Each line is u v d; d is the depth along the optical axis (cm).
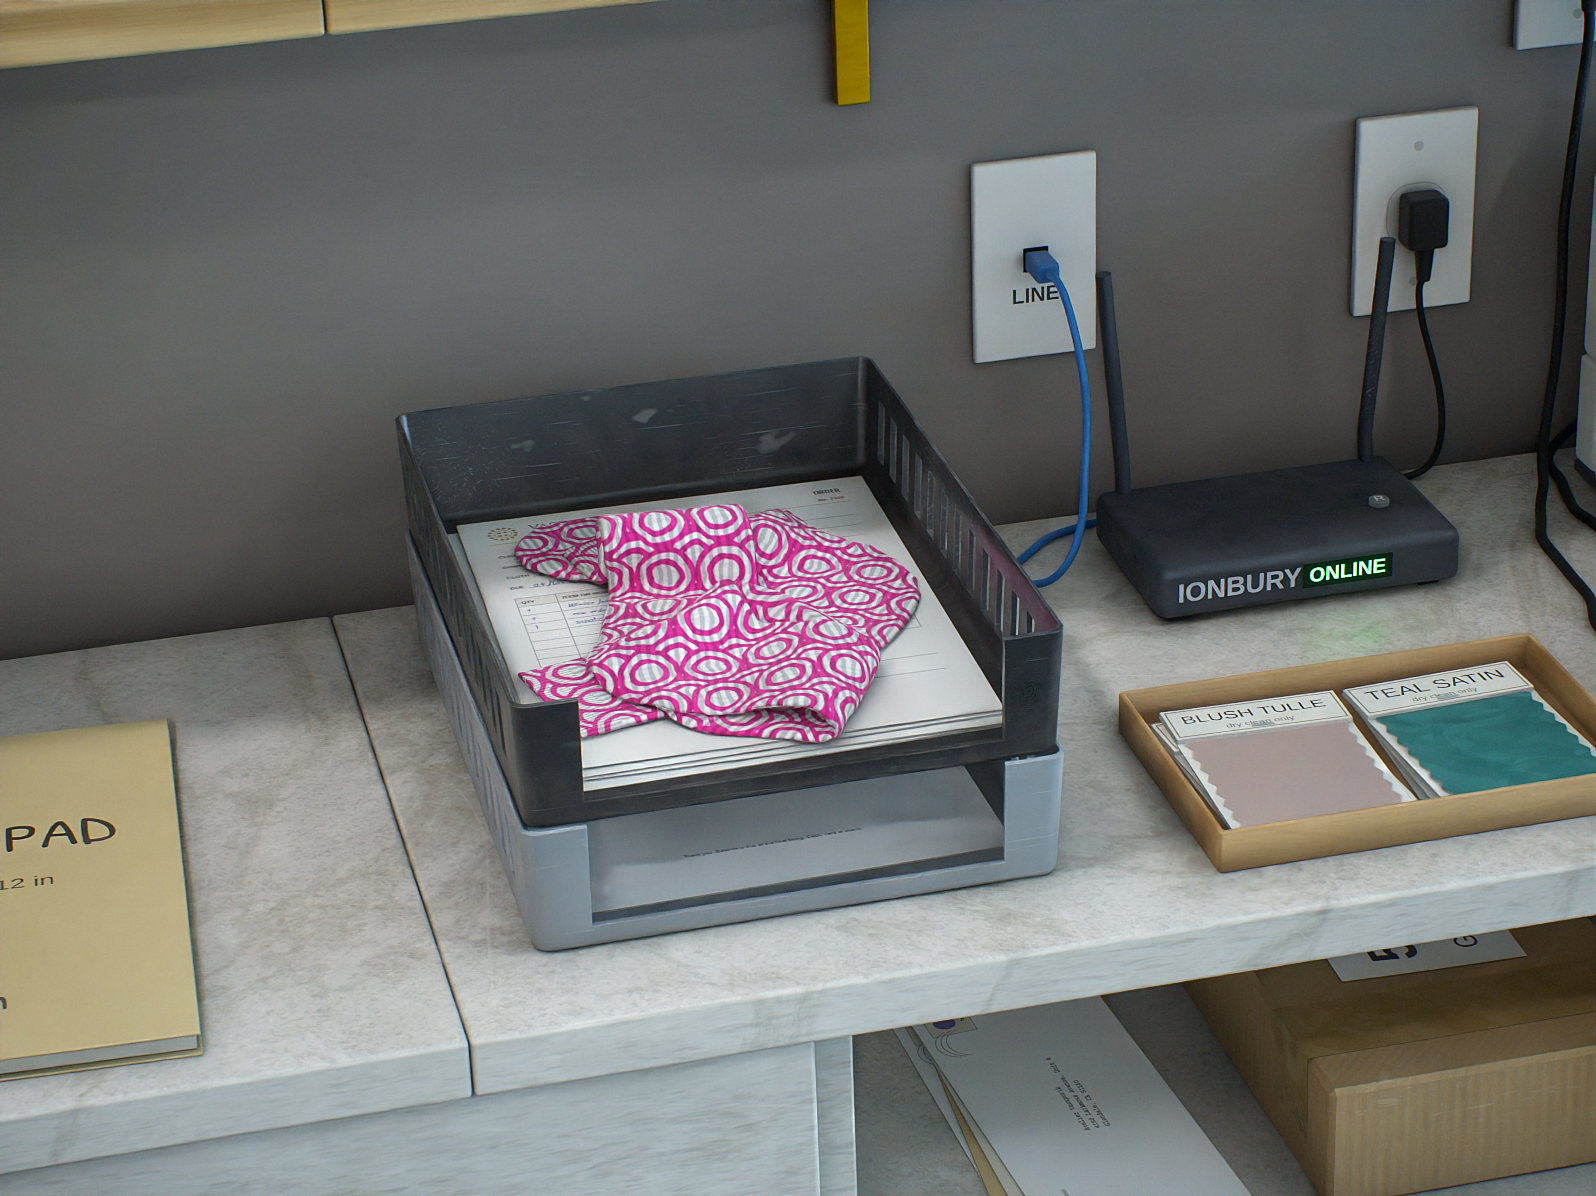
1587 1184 193.9
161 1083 167.4
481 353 206.3
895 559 194.6
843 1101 179.5
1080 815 186.0
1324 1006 196.5
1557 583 207.1
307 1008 172.5
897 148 207.2
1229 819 182.8
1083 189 210.2
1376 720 191.1
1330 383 219.6
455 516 202.7
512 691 184.1
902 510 200.7
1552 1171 195.0
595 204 204.3
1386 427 221.7
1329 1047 193.0
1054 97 208.1
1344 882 179.5
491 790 182.7
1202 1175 194.7
